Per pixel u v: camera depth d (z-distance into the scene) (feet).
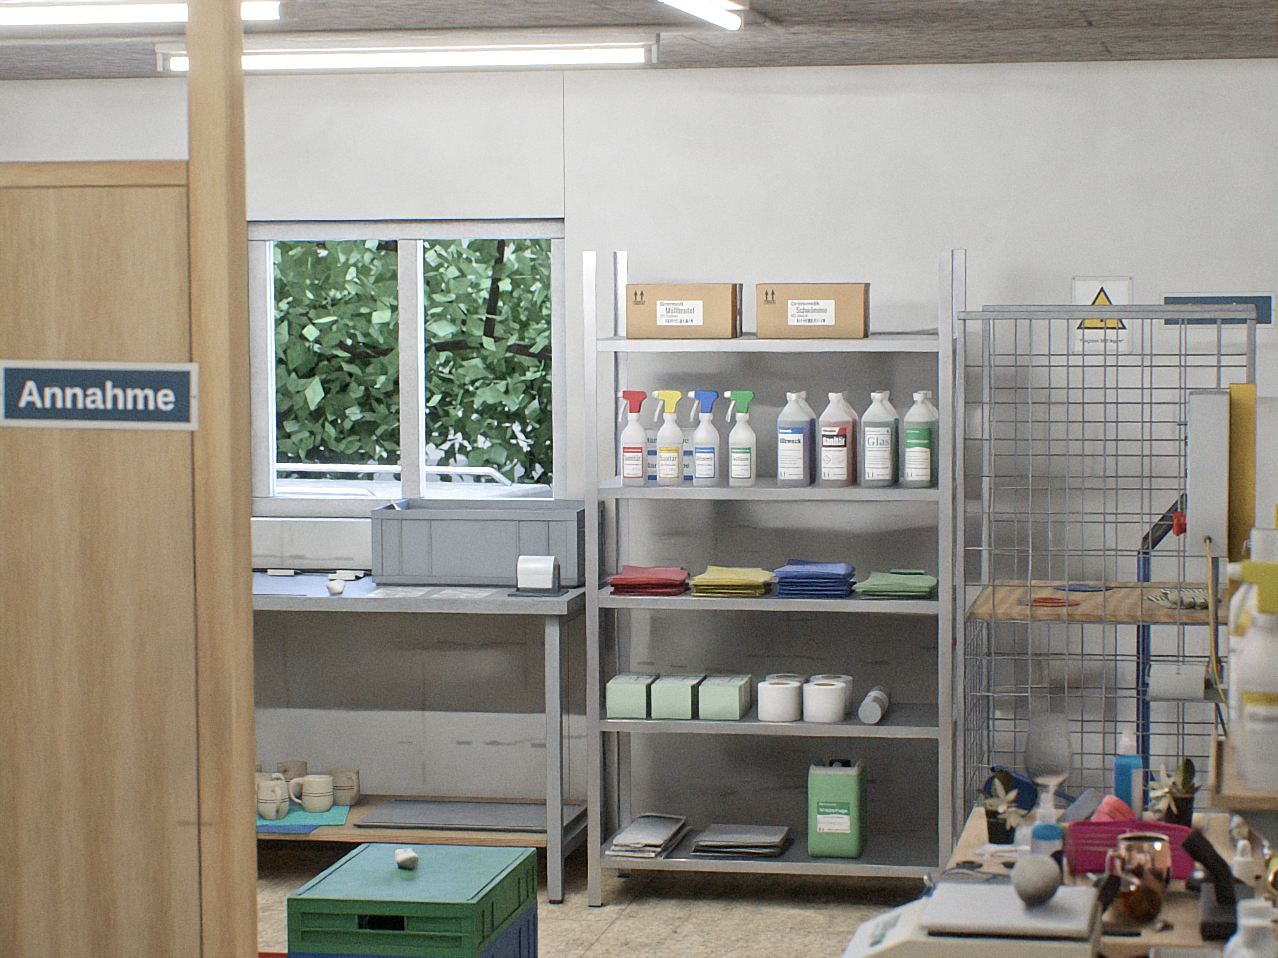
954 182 29.828
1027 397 29.850
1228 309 27.592
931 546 30.122
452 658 31.080
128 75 30.826
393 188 30.841
